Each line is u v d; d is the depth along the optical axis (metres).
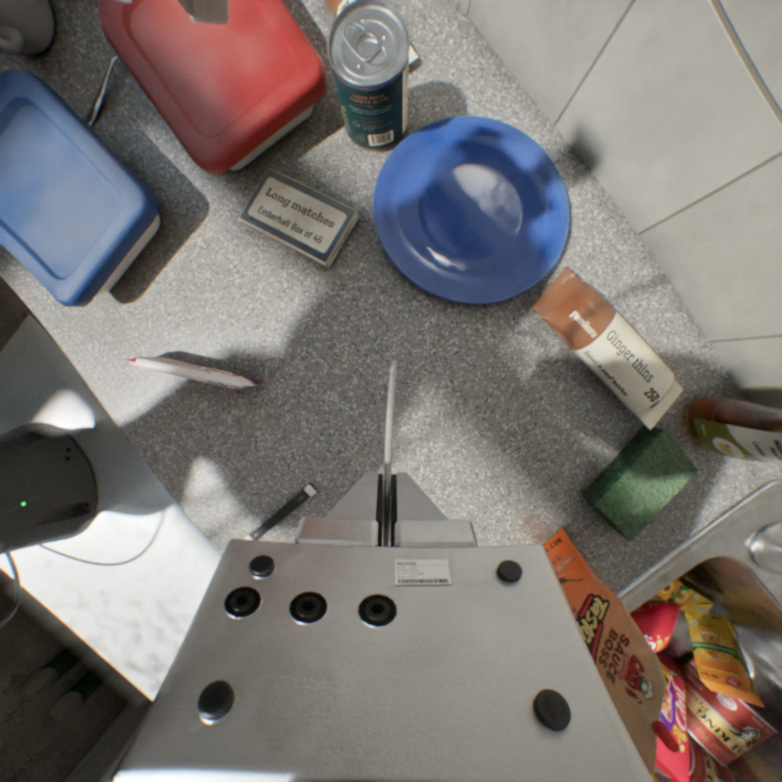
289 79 0.287
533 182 0.338
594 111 0.290
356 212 0.342
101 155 0.303
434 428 0.385
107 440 0.590
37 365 0.580
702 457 0.374
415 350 0.376
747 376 0.342
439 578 0.081
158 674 0.654
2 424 0.599
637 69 0.244
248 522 0.410
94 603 0.640
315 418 0.390
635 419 0.373
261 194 0.343
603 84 0.268
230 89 0.293
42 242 0.320
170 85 0.295
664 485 0.346
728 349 0.341
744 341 0.318
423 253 0.355
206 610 0.071
